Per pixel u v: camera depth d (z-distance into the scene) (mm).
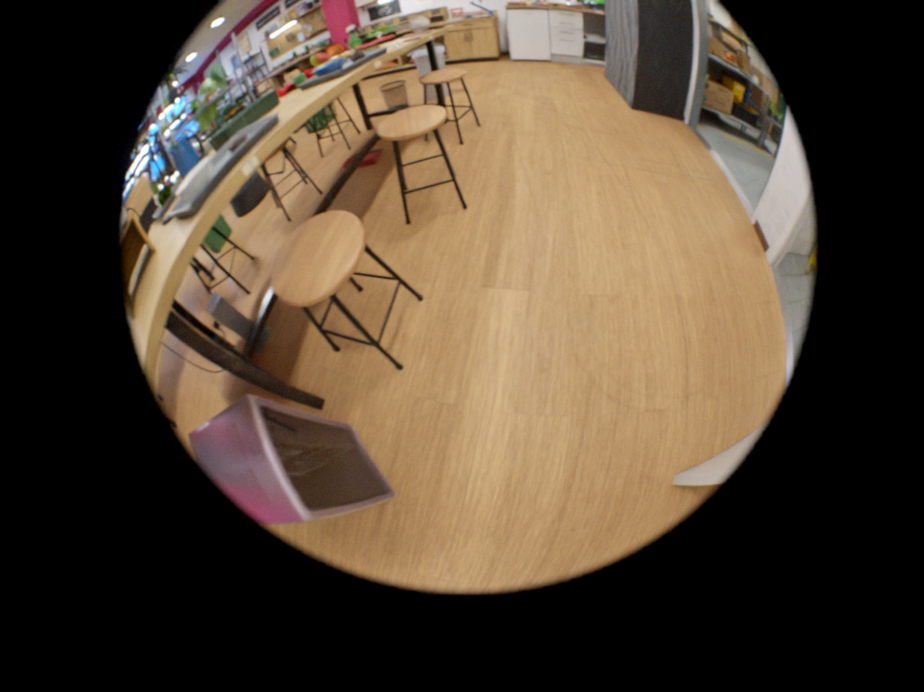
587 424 660
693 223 1076
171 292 250
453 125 1955
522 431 687
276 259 644
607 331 850
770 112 1080
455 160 1624
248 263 1332
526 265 1080
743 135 1723
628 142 1586
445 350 900
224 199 391
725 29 1446
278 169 2103
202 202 350
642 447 550
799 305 511
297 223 1483
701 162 1396
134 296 236
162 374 737
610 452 576
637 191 1269
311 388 830
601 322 876
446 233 1246
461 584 255
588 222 1177
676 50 1316
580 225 1172
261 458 271
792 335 455
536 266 1070
